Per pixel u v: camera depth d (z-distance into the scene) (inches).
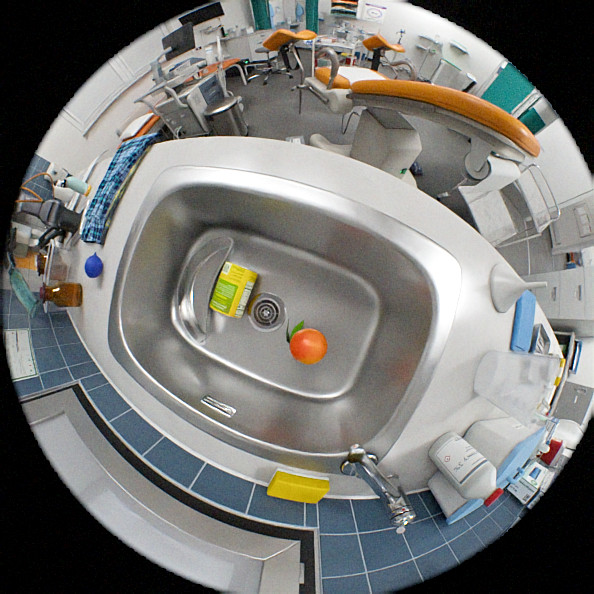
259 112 45.71
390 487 5.50
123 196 8.74
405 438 8.14
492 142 6.53
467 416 8.15
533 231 45.02
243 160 8.74
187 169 8.63
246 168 8.72
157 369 9.26
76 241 8.63
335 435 9.88
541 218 14.49
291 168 8.71
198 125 33.68
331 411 12.79
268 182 8.58
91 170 9.19
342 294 15.47
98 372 7.54
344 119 45.53
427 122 46.31
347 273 15.28
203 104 27.24
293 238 13.32
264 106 45.91
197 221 13.17
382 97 13.06
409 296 10.65
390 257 9.55
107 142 20.01
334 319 15.45
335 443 9.10
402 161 29.97
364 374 13.80
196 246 15.28
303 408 12.99
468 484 2.99
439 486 6.18
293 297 15.62
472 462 4.17
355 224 8.57
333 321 15.45
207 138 8.87
